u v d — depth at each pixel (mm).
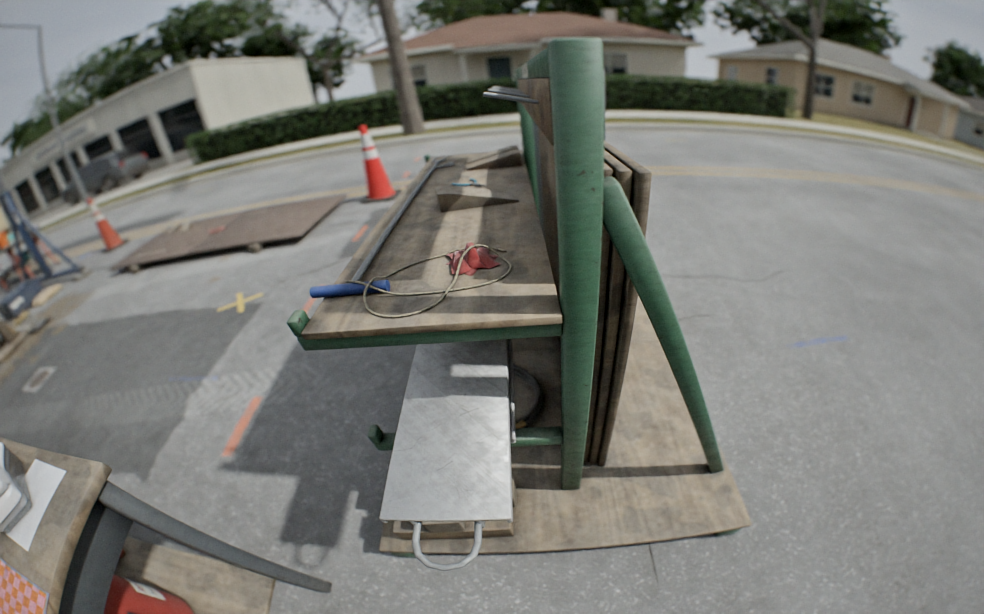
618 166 540
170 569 719
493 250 749
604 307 718
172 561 742
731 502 999
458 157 1631
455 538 973
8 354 2068
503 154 1400
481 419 721
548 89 453
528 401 1404
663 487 1072
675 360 687
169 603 560
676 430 1243
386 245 858
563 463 961
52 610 180
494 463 639
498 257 764
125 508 413
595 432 1018
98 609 286
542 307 612
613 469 1143
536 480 1132
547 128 533
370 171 3693
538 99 608
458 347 900
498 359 858
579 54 334
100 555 355
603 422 983
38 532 268
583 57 336
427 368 847
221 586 705
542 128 612
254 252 3034
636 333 1680
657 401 1356
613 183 451
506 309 614
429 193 1177
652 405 1343
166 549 770
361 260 804
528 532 989
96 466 386
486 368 836
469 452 660
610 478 1117
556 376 1500
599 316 734
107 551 373
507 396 768
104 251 3933
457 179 1295
